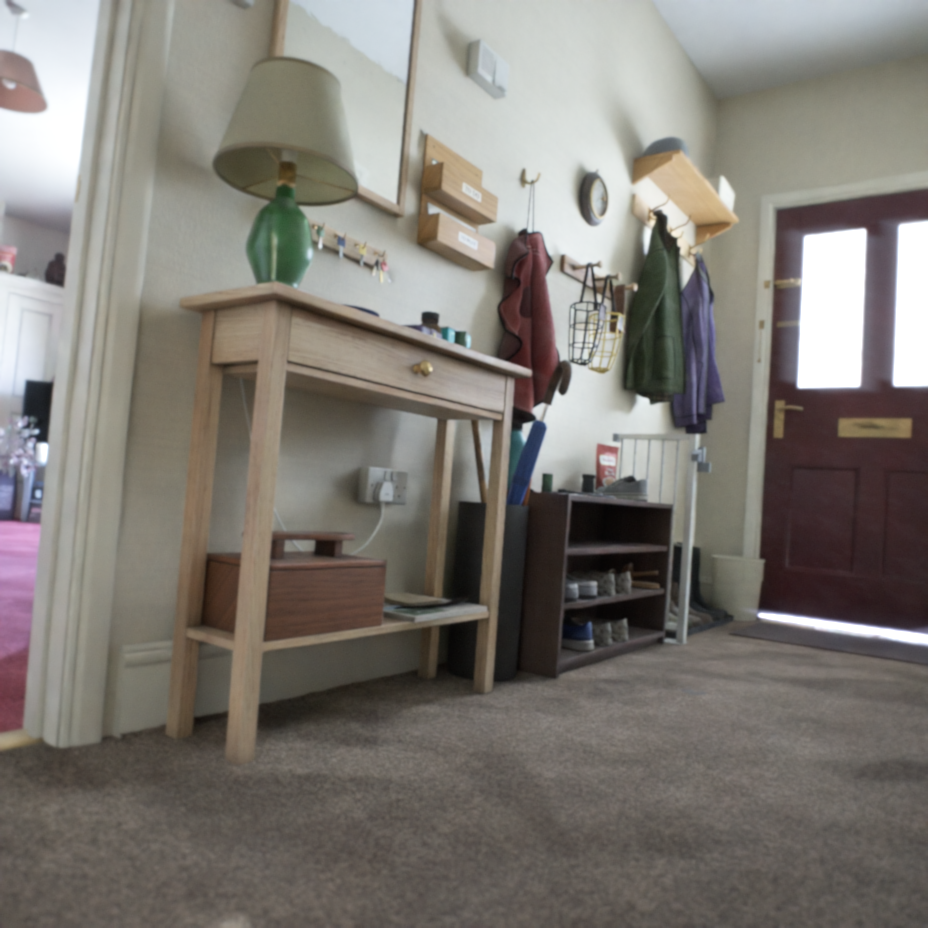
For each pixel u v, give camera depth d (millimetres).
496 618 1851
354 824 1050
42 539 1321
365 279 1814
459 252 2008
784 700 1955
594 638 2306
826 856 1045
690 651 2569
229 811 1058
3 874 836
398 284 1912
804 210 3616
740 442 3709
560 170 2570
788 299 3629
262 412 1262
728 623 3303
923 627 3191
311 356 1336
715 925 849
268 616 1279
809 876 982
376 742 1406
